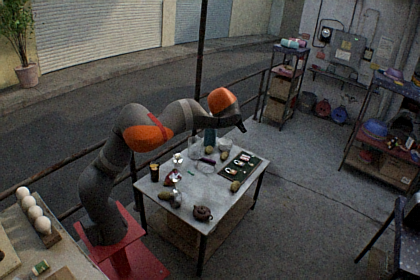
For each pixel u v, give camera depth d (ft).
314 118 13.488
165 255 5.685
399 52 9.683
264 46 32.452
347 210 7.488
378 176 8.390
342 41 11.360
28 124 10.003
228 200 5.029
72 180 7.434
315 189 8.300
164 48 23.014
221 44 27.474
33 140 9.002
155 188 5.102
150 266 5.333
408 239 3.509
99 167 3.427
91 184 3.353
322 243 6.325
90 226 3.745
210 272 5.422
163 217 6.145
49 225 2.495
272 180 8.537
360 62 11.604
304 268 5.635
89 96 13.110
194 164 5.935
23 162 7.781
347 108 13.059
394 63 10.386
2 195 3.264
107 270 5.059
